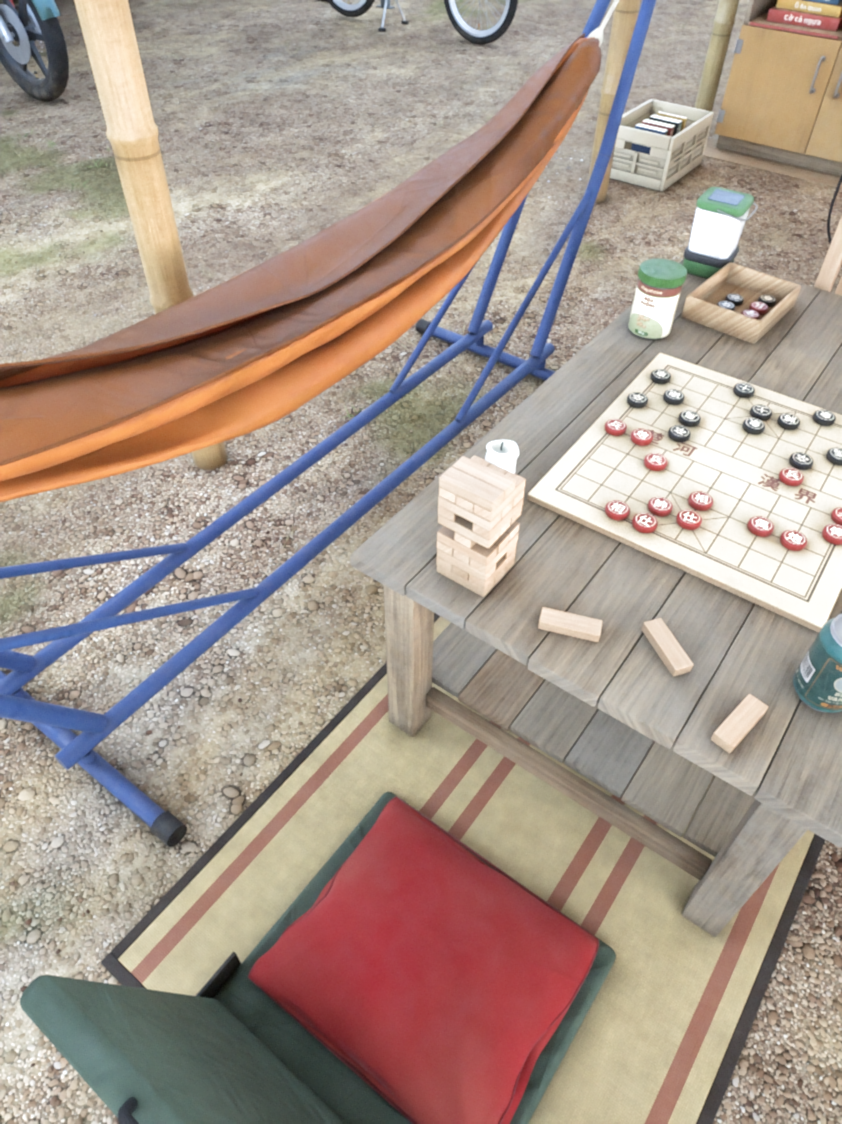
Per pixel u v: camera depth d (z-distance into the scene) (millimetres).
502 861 1262
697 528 1116
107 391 1102
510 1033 1007
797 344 1490
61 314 2479
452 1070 978
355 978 1041
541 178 3289
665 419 1297
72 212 3026
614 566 1081
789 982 1142
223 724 1442
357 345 1460
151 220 1495
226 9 5439
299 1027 1067
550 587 1053
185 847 1280
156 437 1225
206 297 1329
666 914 1205
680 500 1158
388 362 2293
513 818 1313
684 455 1232
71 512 1837
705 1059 1070
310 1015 1042
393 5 5544
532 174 1749
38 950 1167
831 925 1199
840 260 1640
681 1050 1077
